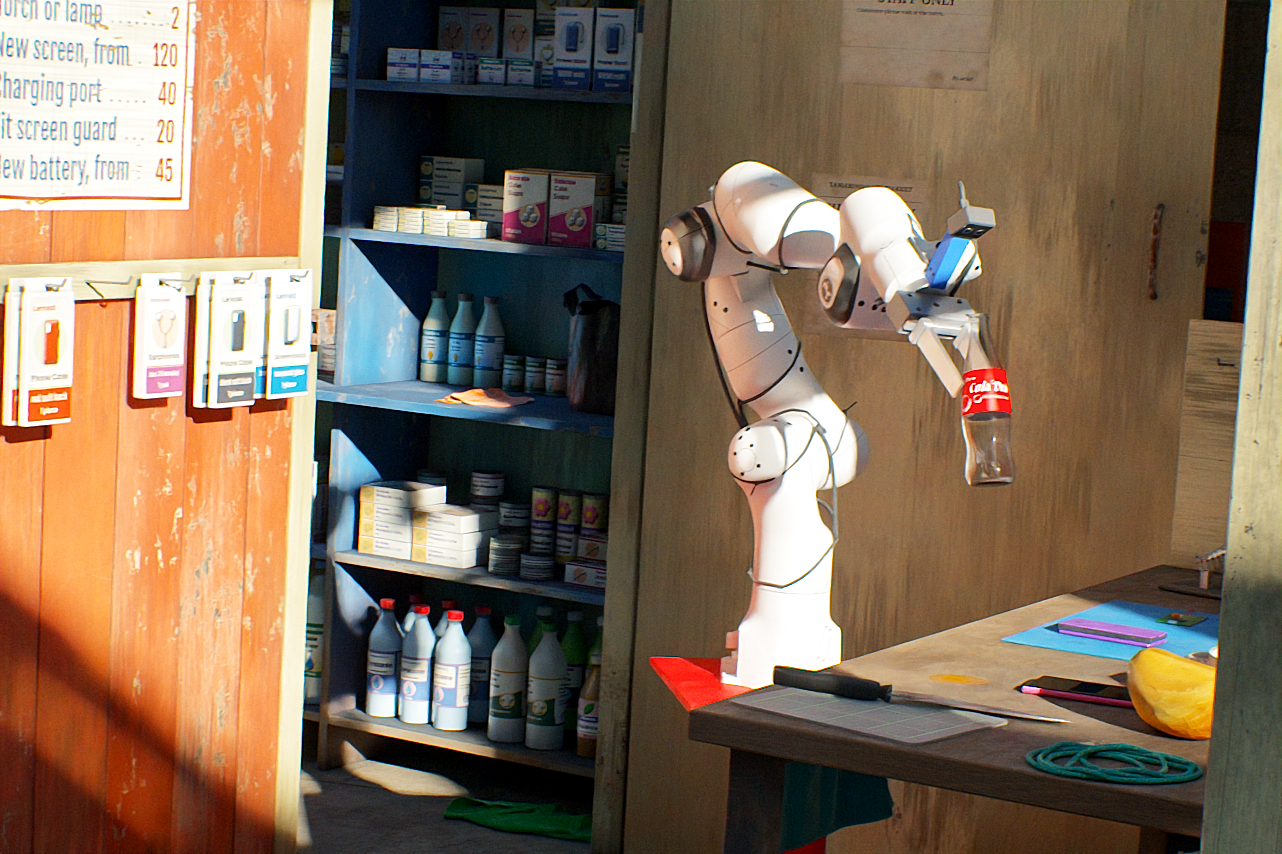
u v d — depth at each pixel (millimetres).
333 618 5698
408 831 5301
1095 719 2944
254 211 4019
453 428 5916
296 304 4009
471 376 5781
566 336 5749
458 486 5920
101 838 3883
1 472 3638
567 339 5748
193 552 3986
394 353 5777
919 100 4733
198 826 4063
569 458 5766
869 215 3529
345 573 5716
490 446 5869
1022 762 2726
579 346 5401
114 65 3725
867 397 4810
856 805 3288
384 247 5708
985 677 3136
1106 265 4663
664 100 4944
